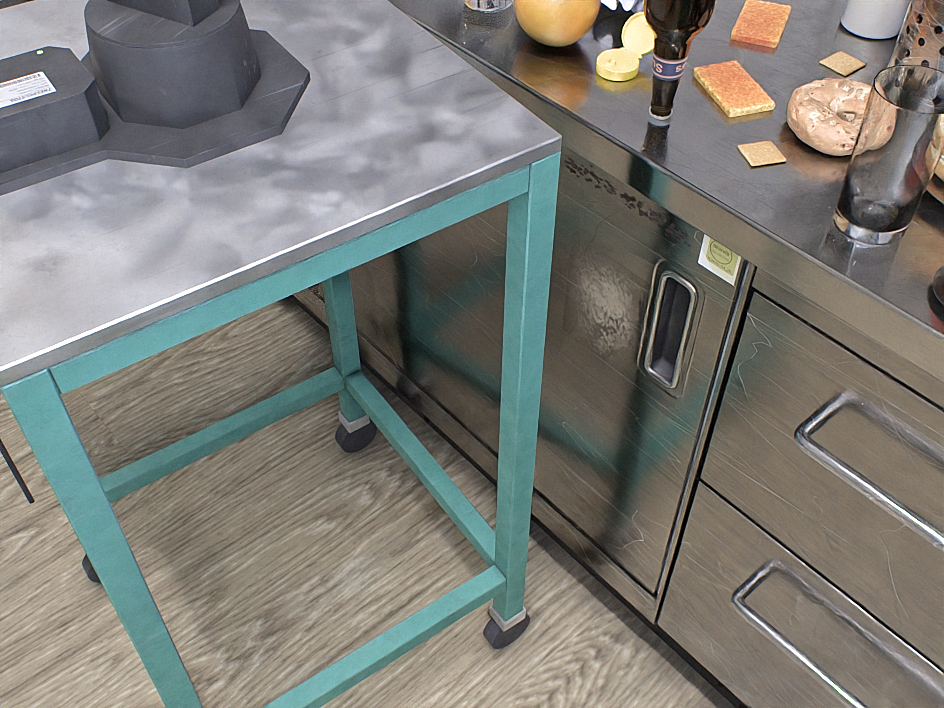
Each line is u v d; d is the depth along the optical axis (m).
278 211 0.761
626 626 1.504
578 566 1.574
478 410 1.451
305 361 1.872
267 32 0.925
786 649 1.059
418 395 1.582
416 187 0.783
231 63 0.811
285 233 0.743
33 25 0.947
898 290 0.758
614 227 1.004
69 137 0.789
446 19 1.035
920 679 0.984
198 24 0.790
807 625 1.084
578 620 1.511
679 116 0.916
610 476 1.254
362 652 1.253
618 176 0.909
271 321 1.944
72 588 1.543
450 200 0.803
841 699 1.025
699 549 1.175
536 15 0.950
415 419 1.777
